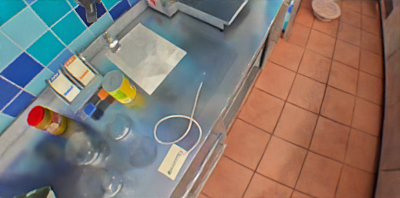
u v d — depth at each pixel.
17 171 0.335
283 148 1.184
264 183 1.019
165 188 0.389
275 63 1.692
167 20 0.818
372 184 0.946
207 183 1.012
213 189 0.986
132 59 0.670
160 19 0.821
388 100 1.240
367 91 1.468
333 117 1.329
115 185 0.375
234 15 0.748
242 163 1.114
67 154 0.405
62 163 0.384
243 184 1.015
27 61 0.424
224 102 0.578
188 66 0.665
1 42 0.343
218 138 0.566
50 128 0.401
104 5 0.662
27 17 0.400
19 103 0.413
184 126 0.517
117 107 0.536
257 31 0.787
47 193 0.313
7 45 0.360
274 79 1.581
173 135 0.495
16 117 0.400
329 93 1.477
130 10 0.780
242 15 0.849
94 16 0.456
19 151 0.374
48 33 0.475
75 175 0.370
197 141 0.488
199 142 0.487
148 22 0.807
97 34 0.670
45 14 0.451
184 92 0.595
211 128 0.518
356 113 1.337
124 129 0.490
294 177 1.039
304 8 2.211
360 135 1.207
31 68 0.440
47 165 0.370
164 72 0.642
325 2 2.201
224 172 1.068
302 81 1.564
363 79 1.554
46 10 0.451
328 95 1.465
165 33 0.767
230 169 1.084
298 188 0.986
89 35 0.635
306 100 1.442
